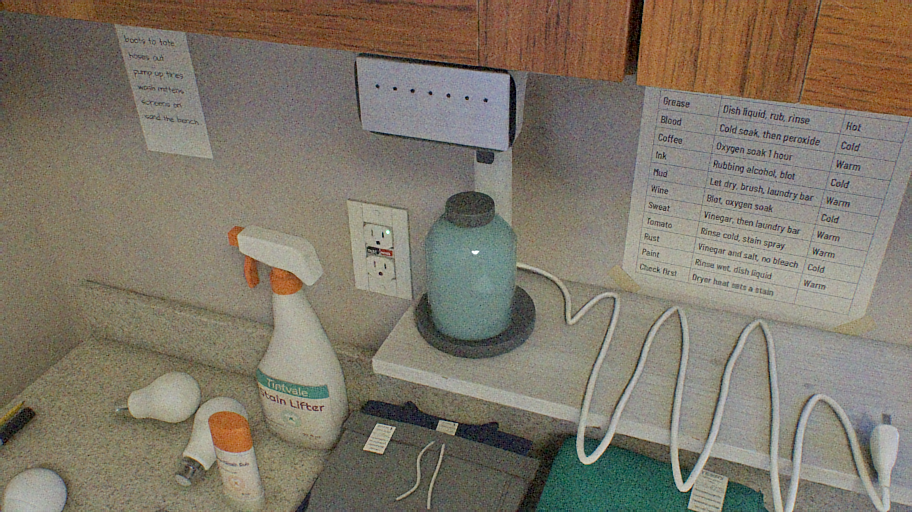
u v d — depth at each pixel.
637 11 0.382
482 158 0.712
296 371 0.900
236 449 0.839
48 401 1.039
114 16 0.470
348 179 0.879
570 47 0.382
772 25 0.346
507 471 0.855
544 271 0.831
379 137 0.837
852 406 0.679
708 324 0.773
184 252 1.031
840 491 0.821
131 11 0.464
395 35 0.412
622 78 0.381
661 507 0.759
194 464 0.913
